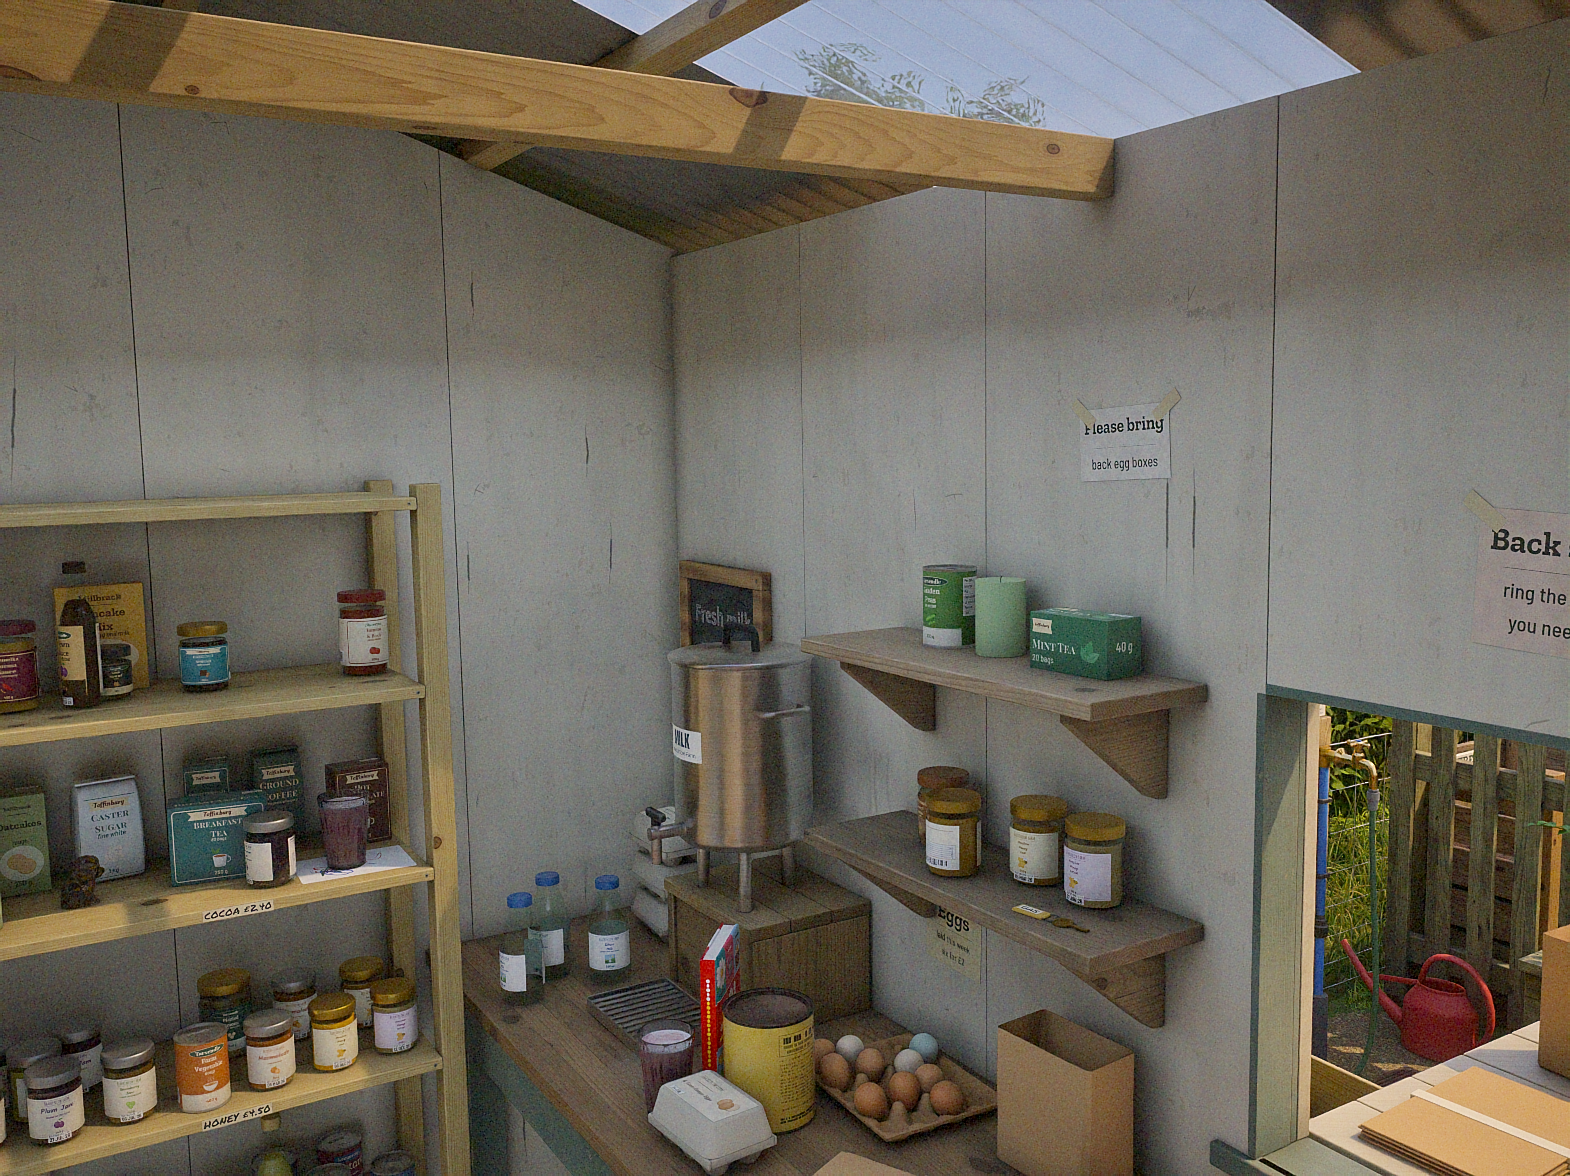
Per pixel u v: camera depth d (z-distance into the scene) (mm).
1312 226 1408
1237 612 1528
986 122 1530
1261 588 1497
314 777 2385
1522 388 1232
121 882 2128
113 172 2143
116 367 2168
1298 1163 1552
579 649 2630
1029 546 1819
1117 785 1709
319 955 2415
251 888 2088
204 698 2062
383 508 2083
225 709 1986
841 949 2179
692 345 2607
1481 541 1274
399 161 2374
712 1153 1706
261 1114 2060
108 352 2160
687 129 1335
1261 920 1530
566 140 1279
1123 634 1605
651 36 1793
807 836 2001
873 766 2177
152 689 2147
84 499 2159
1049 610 1689
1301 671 1459
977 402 1891
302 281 2306
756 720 2106
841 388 2179
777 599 2399
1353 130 1360
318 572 2359
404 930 2445
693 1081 1826
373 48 1172
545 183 2626
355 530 2387
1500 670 1268
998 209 1825
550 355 2550
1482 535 1273
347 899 2433
